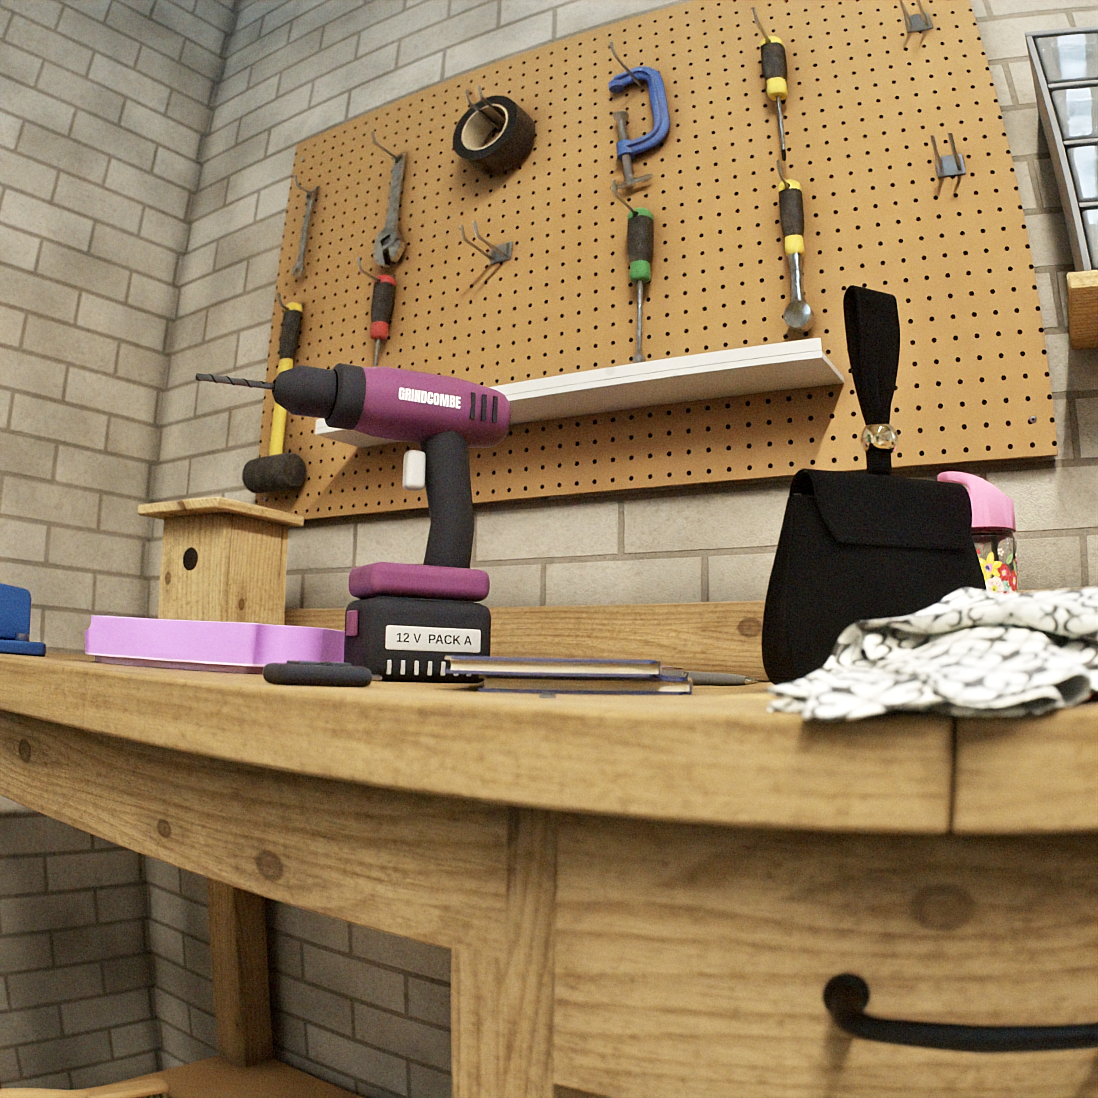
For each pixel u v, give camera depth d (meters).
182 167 1.757
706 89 1.138
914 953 0.325
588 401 1.115
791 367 0.956
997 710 0.293
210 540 1.177
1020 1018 0.295
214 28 1.806
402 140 1.430
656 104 1.147
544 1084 0.420
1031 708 0.287
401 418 0.784
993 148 0.922
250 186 1.678
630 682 0.567
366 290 1.418
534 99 1.292
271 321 1.570
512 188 1.289
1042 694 0.280
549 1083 0.418
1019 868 0.309
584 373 1.067
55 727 0.699
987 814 0.290
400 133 1.435
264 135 1.686
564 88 1.265
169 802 0.600
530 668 0.562
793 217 1.021
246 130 1.726
